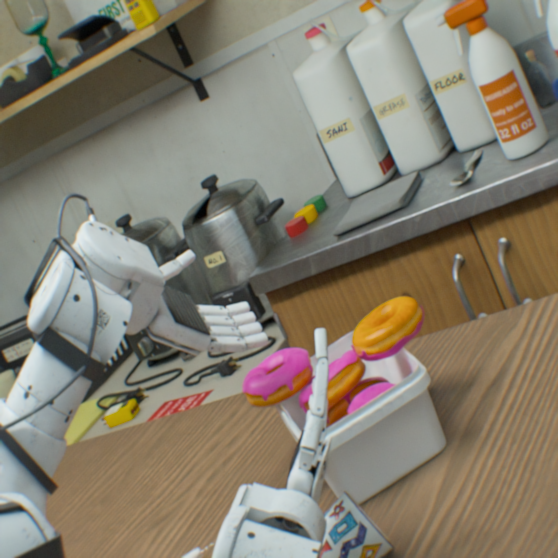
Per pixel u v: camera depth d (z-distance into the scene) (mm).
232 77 2790
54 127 3068
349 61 2454
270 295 2419
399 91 2361
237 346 1587
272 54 2720
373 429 1522
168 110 2900
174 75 2849
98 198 3098
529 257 2145
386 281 2292
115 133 2994
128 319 1392
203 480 1883
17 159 3158
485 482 1426
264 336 1605
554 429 1448
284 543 1162
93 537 1906
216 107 2840
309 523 1203
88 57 2631
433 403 1696
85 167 3076
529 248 2138
